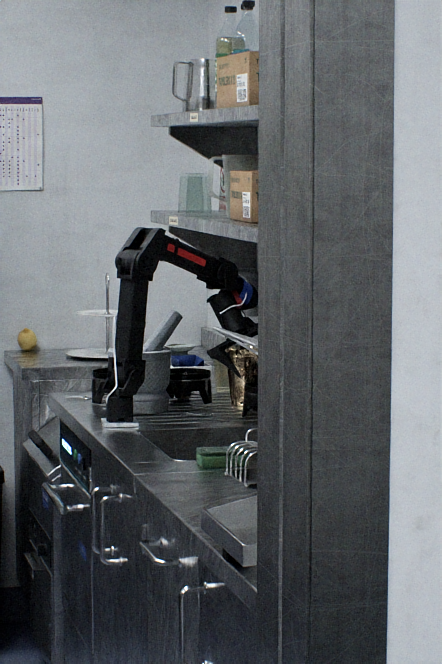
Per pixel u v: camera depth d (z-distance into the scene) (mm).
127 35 5427
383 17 1132
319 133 1130
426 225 1158
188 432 3918
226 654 2756
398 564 1179
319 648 1169
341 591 1168
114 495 3633
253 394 4017
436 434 1176
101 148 5446
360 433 1159
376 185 1143
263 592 1268
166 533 3189
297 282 1162
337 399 1152
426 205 1157
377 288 1151
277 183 1204
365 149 1139
